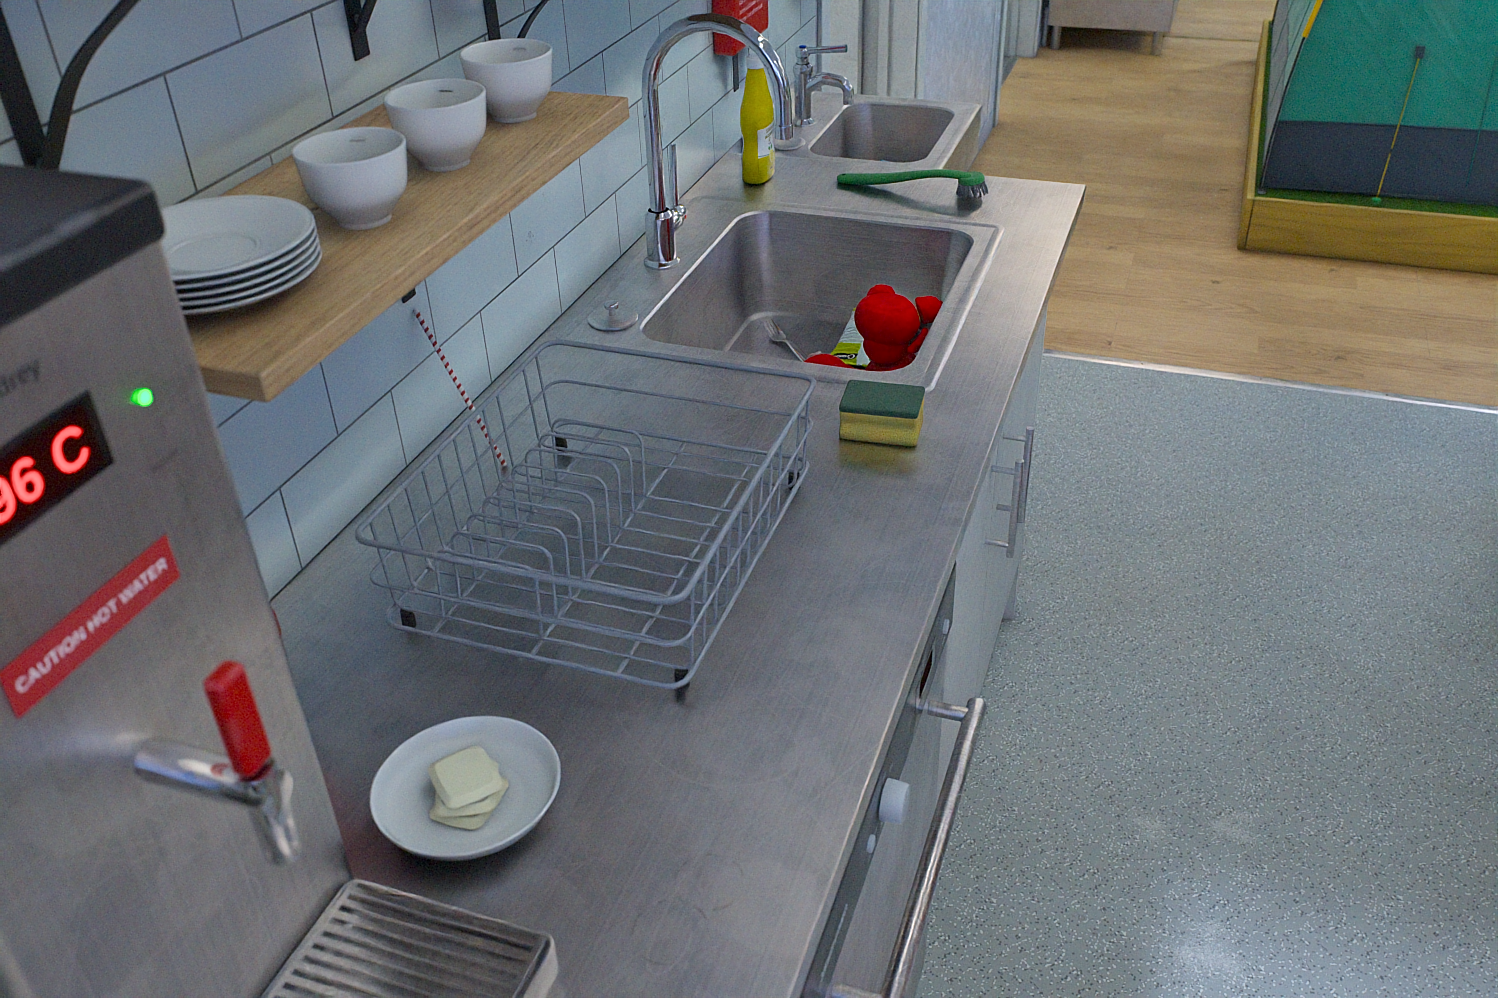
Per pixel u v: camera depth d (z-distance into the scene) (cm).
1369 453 309.4
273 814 71.0
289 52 118.6
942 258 201.3
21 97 92.4
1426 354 347.9
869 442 149.5
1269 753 231.0
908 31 359.3
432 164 115.0
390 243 102.7
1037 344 219.9
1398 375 339.2
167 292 69.0
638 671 118.5
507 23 153.5
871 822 118.4
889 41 362.5
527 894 98.3
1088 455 312.7
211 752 72.2
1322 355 349.4
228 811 80.9
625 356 168.7
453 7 142.4
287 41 118.1
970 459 145.9
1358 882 207.5
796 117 251.8
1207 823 218.4
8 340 60.1
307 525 132.6
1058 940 200.4
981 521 185.3
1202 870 210.4
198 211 98.7
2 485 60.8
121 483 68.1
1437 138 385.1
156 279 68.1
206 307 89.6
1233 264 398.1
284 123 119.5
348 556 134.6
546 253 172.2
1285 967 195.1
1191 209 434.4
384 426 142.9
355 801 106.6
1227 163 467.9
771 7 240.5
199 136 109.7
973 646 201.9
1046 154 481.5
